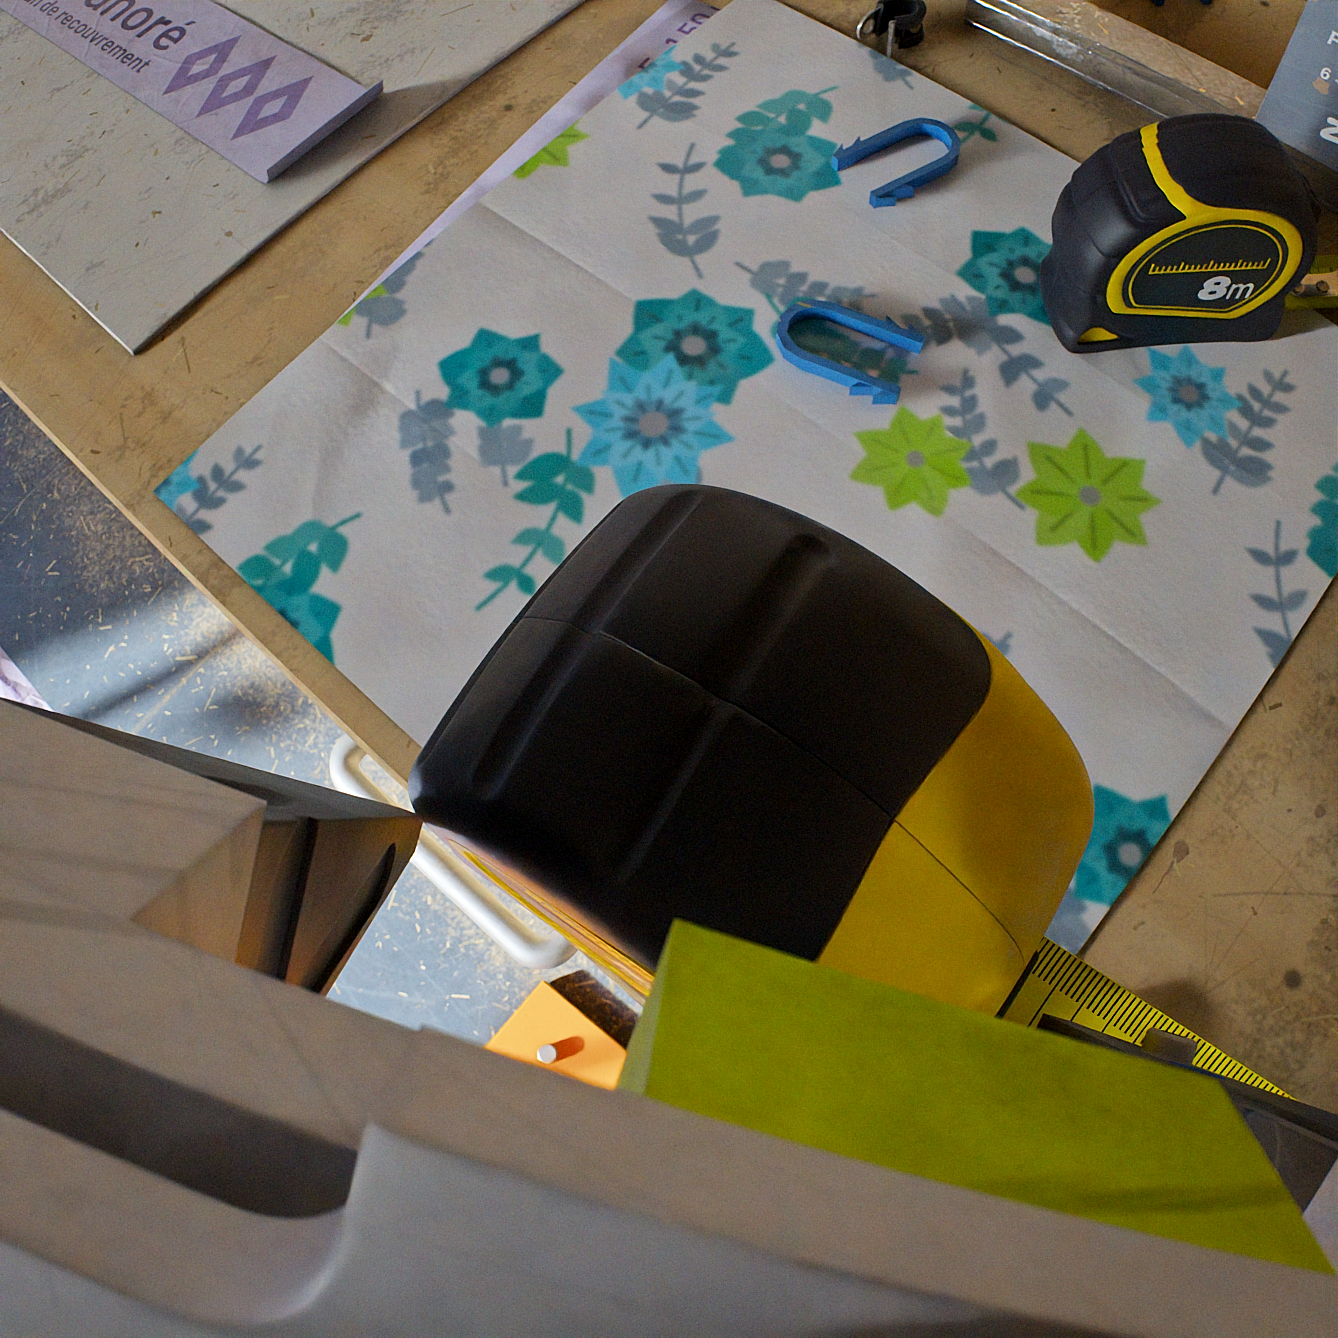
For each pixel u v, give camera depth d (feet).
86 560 4.271
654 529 0.418
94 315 1.332
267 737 3.955
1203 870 1.015
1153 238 1.038
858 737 0.360
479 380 1.253
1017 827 0.384
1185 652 1.087
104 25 1.546
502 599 1.157
